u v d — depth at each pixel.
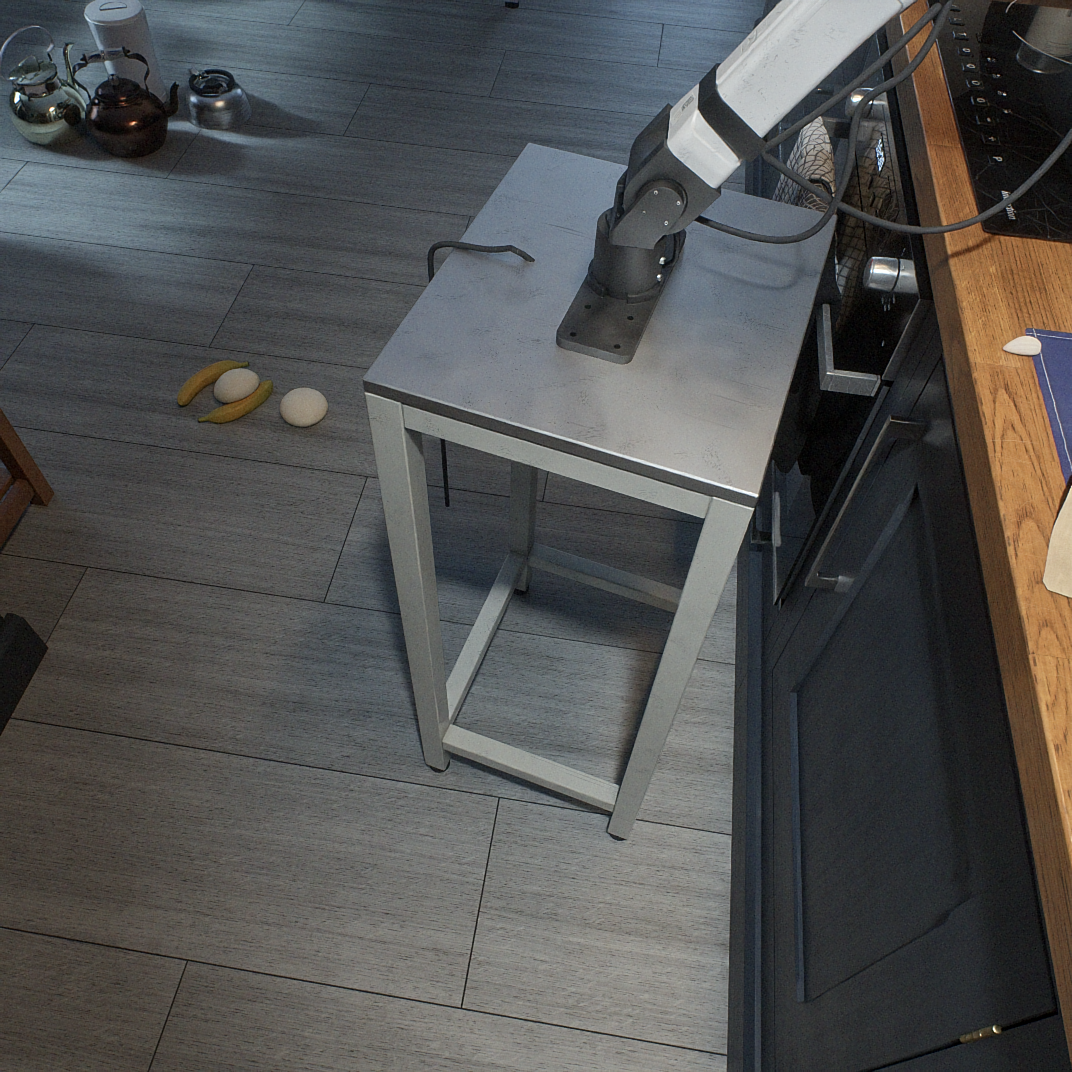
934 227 0.725
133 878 1.323
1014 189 0.857
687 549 1.721
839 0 0.590
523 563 1.530
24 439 1.821
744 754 1.386
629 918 1.316
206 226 2.265
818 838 1.044
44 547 1.666
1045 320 0.749
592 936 1.300
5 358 1.958
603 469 0.728
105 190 2.340
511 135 2.574
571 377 0.755
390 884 1.332
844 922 0.916
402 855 1.358
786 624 1.319
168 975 1.248
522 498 1.411
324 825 1.380
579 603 1.638
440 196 2.382
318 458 1.821
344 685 1.522
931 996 0.677
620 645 1.589
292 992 1.242
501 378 0.751
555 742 1.476
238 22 2.917
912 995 0.710
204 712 1.483
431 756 1.387
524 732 1.484
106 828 1.365
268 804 1.396
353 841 1.367
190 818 1.379
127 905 1.301
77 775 1.412
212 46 2.816
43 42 2.790
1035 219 0.829
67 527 1.695
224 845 1.356
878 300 1.043
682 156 0.683
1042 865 0.508
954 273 0.783
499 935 1.296
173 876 1.327
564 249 0.860
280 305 2.096
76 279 2.124
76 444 1.819
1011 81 0.985
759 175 2.301
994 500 0.636
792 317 0.813
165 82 2.675
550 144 2.554
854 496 0.955
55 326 2.025
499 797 1.418
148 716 1.475
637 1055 1.212
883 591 0.943
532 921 1.309
